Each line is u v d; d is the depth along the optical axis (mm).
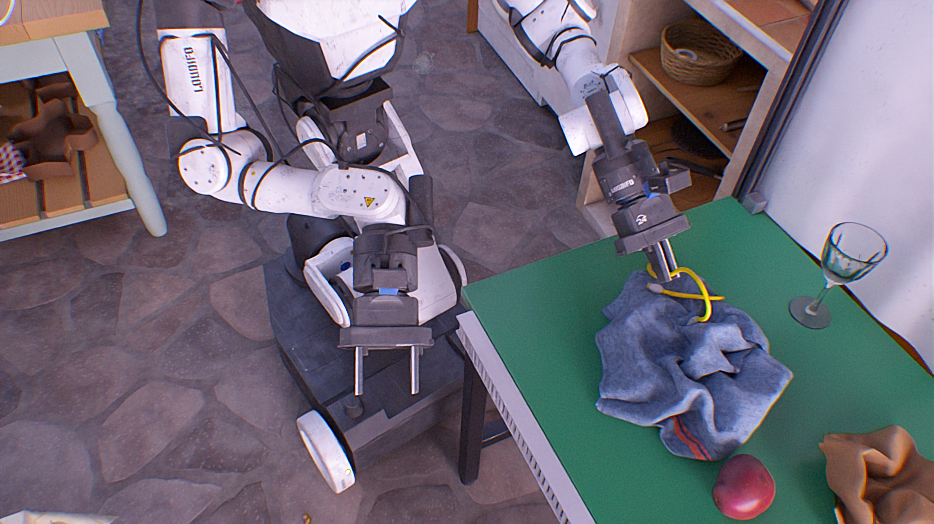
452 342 1743
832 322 1146
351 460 1640
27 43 1638
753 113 1473
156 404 1833
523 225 2298
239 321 2013
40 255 2152
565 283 1183
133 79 2753
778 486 960
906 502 889
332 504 1674
